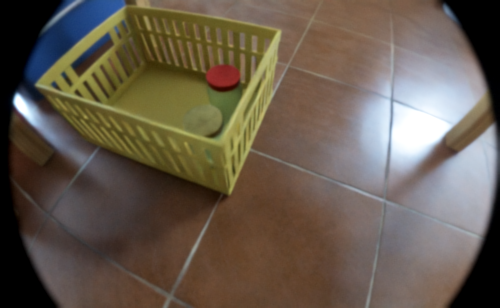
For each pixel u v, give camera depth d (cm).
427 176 47.8
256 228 41.1
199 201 43.4
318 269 37.7
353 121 55.3
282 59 67.1
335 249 39.5
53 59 54.9
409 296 35.1
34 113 54.1
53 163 46.4
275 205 43.5
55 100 35.7
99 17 63.9
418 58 72.4
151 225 40.6
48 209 40.8
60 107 37.7
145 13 47.9
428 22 90.4
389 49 73.7
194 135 28.4
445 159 50.4
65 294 33.0
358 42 74.5
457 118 58.1
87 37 40.9
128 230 39.9
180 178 45.8
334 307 34.6
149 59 61.2
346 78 63.8
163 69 62.1
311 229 41.3
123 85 56.0
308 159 49.1
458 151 51.9
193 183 45.3
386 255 39.0
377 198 44.8
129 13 49.1
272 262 38.2
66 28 54.6
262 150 50.0
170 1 86.8
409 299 34.8
